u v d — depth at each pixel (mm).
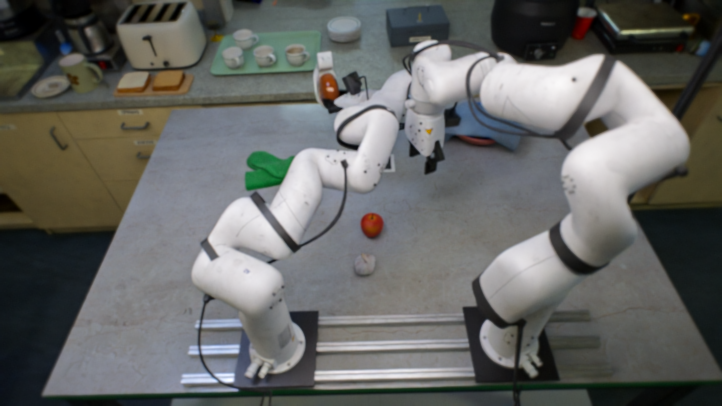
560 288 661
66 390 998
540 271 648
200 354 850
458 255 1200
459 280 1147
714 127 1915
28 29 1881
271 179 1398
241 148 1537
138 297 1153
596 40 1890
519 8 1675
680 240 2260
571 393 1561
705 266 2151
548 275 649
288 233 816
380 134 893
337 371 981
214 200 1375
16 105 1747
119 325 1101
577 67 595
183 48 1807
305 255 1221
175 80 1750
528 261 656
